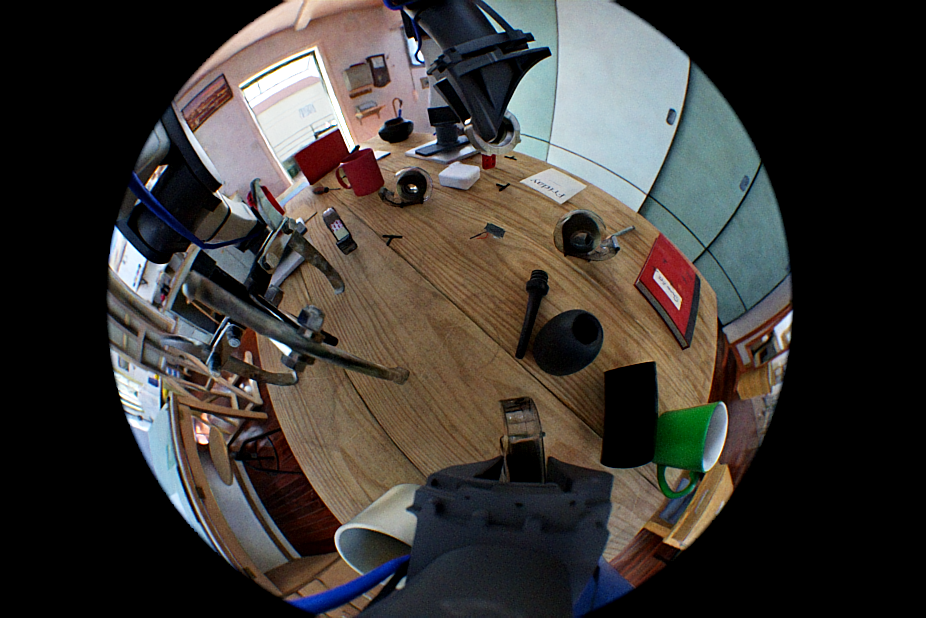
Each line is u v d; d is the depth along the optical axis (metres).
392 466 0.153
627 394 0.114
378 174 0.372
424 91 1.844
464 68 0.073
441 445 0.162
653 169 0.680
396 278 0.263
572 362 0.125
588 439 0.140
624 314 0.196
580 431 0.147
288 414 0.183
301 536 0.353
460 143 0.440
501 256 0.260
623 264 0.231
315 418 0.181
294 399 0.193
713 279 0.595
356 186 0.366
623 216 0.284
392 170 0.444
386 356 0.213
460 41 0.058
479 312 0.225
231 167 0.885
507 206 0.311
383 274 0.269
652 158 0.626
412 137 0.607
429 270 0.262
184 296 0.862
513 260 0.254
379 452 0.161
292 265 0.296
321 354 0.087
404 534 0.060
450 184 0.346
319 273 0.292
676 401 0.120
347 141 1.931
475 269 0.254
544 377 0.182
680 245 0.823
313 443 0.165
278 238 0.138
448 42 0.060
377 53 0.957
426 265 0.267
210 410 0.386
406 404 0.186
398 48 1.007
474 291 0.239
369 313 0.242
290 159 3.012
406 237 0.299
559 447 0.143
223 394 0.745
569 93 0.732
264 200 0.118
